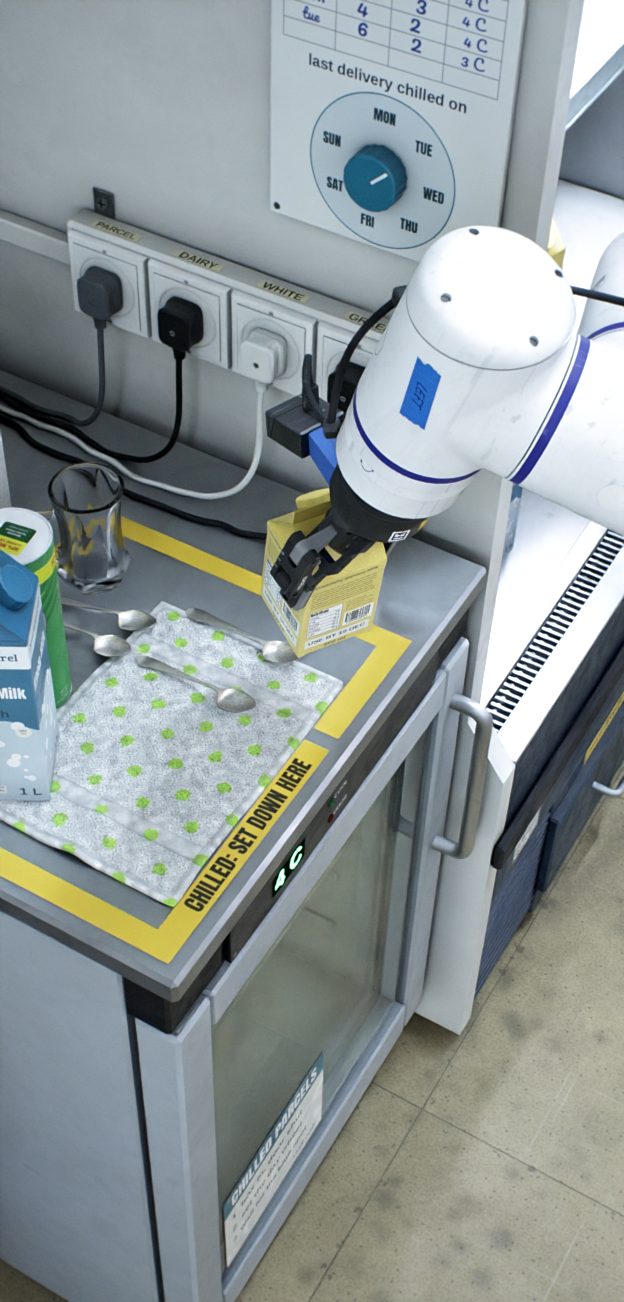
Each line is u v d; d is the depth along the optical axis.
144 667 1.429
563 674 1.862
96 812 1.318
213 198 1.440
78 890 1.275
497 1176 2.049
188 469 1.614
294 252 1.433
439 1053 2.161
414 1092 2.122
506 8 1.176
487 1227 2.004
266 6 1.287
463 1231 2.000
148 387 1.641
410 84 1.256
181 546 1.538
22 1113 1.570
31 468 1.607
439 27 1.212
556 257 1.864
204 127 1.395
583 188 2.131
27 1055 1.468
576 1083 2.138
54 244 1.554
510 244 0.982
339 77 1.284
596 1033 2.189
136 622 1.464
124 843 1.302
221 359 1.507
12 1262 1.904
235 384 1.576
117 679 1.418
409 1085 2.129
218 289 1.454
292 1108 1.742
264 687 1.417
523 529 2.165
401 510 1.104
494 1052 2.165
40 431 1.645
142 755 1.363
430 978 2.088
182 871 1.285
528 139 1.244
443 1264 1.971
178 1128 1.405
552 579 1.949
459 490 1.098
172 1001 1.239
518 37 1.185
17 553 1.270
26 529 1.288
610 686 2.030
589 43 1.742
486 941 2.055
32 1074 1.491
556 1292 1.953
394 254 1.379
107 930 1.252
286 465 1.612
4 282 1.650
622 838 2.408
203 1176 1.511
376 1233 1.995
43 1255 1.826
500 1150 2.073
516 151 1.256
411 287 0.976
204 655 1.440
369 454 1.071
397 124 1.285
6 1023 1.445
